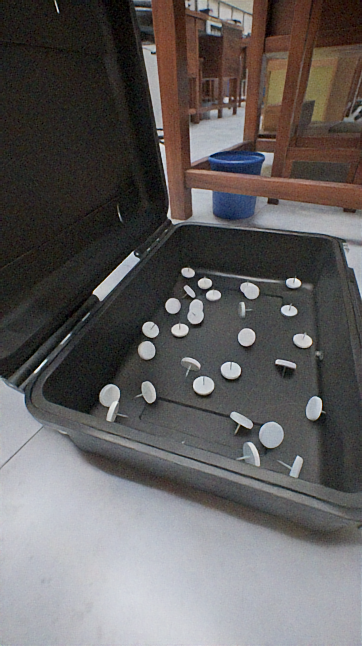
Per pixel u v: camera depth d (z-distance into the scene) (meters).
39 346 0.287
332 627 0.214
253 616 0.220
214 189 0.763
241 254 0.561
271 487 0.189
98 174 0.421
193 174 0.767
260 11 0.932
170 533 0.262
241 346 0.436
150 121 0.456
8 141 0.286
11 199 0.295
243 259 0.566
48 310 0.305
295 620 0.217
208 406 0.357
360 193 0.601
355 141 0.957
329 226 0.798
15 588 0.238
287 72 0.732
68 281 0.352
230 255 0.570
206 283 0.559
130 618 0.222
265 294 0.542
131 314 0.416
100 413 0.355
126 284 0.392
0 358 0.248
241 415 0.328
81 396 0.327
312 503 0.181
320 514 0.181
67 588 0.236
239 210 0.836
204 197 1.046
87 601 0.230
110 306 0.358
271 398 0.362
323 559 0.244
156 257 0.470
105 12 0.383
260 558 0.245
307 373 0.391
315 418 0.313
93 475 0.304
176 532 0.262
